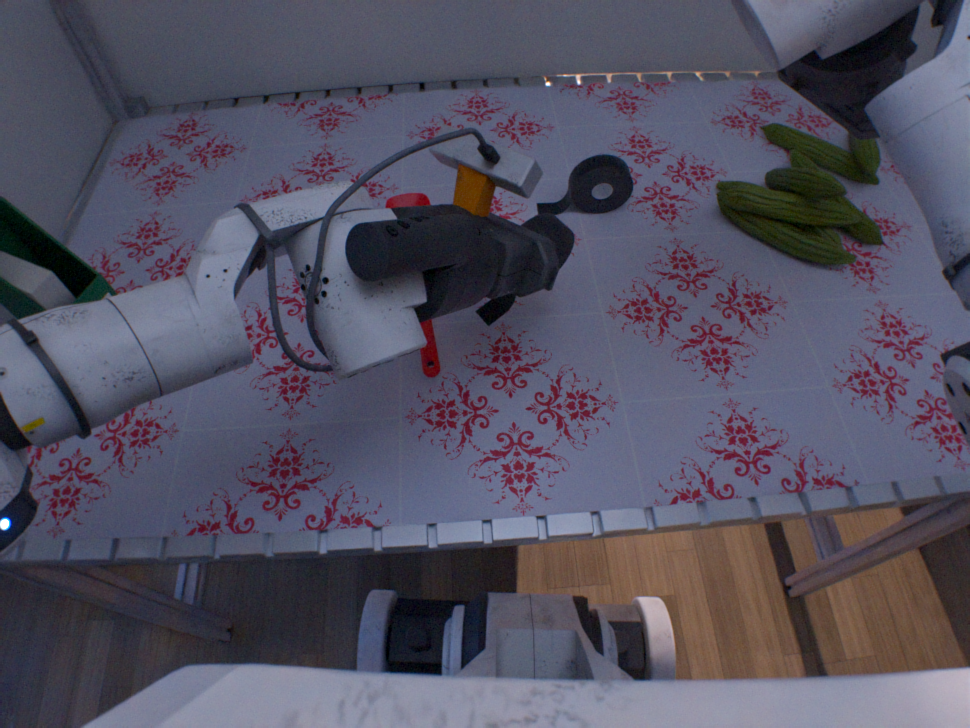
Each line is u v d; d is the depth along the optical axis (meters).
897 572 1.254
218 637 1.149
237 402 0.660
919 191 0.292
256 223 0.335
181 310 0.317
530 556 1.306
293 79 0.973
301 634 1.223
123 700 1.147
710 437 0.624
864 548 0.963
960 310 0.710
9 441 0.287
